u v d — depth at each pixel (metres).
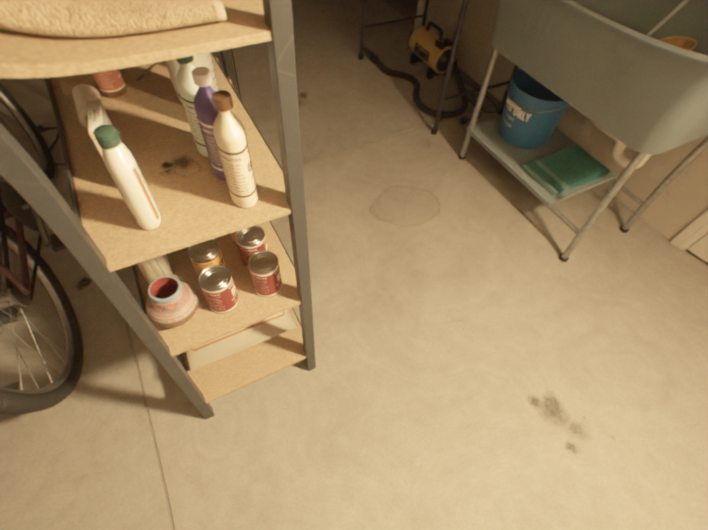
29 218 1.465
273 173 0.866
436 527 1.203
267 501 1.221
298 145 0.696
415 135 2.318
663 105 1.232
